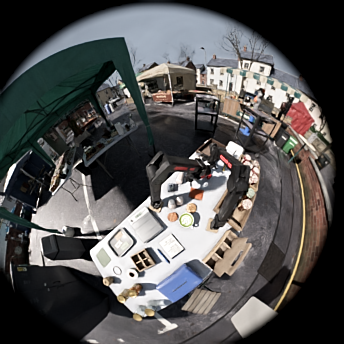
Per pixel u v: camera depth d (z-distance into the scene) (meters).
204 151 0.862
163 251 0.498
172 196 0.694
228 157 0.327
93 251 0.540
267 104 0.947
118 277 0.412
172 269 0.418
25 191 1.848
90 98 1.951
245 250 0.234
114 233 0.596
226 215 0.363
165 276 0.396
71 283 0.523
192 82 3.865
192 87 4.226
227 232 0.432
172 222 0.593
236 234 0.429
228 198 0.328
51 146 2.117
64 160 1.678
